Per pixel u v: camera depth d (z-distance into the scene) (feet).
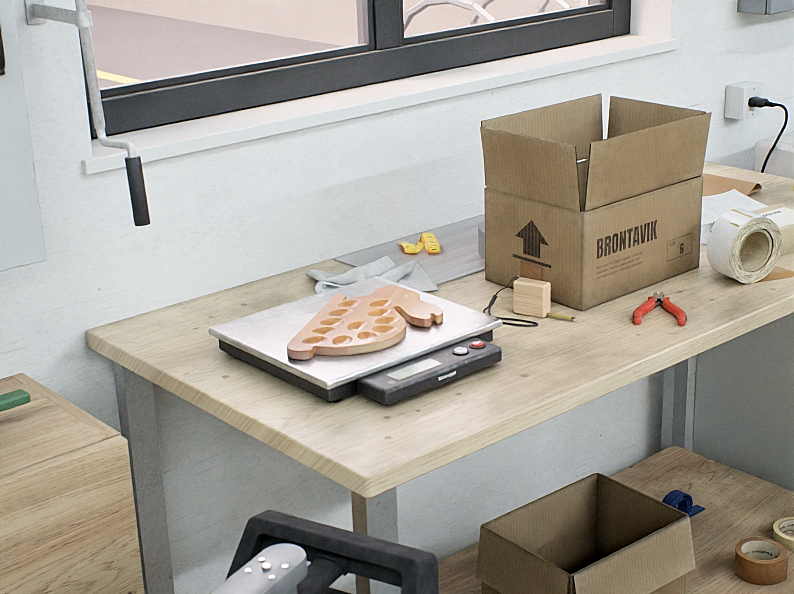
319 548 5.022
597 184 6.716
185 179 7.099
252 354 6.229
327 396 5.890
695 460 10.116
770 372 10.141
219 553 7.875
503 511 9.526
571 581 7.454
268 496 8.022
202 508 7.710
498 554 7.878
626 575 7.703
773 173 9.833
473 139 8.440
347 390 5.939
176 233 7.143
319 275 7.426
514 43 8.987
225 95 7.568
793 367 9.967
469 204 8.556
